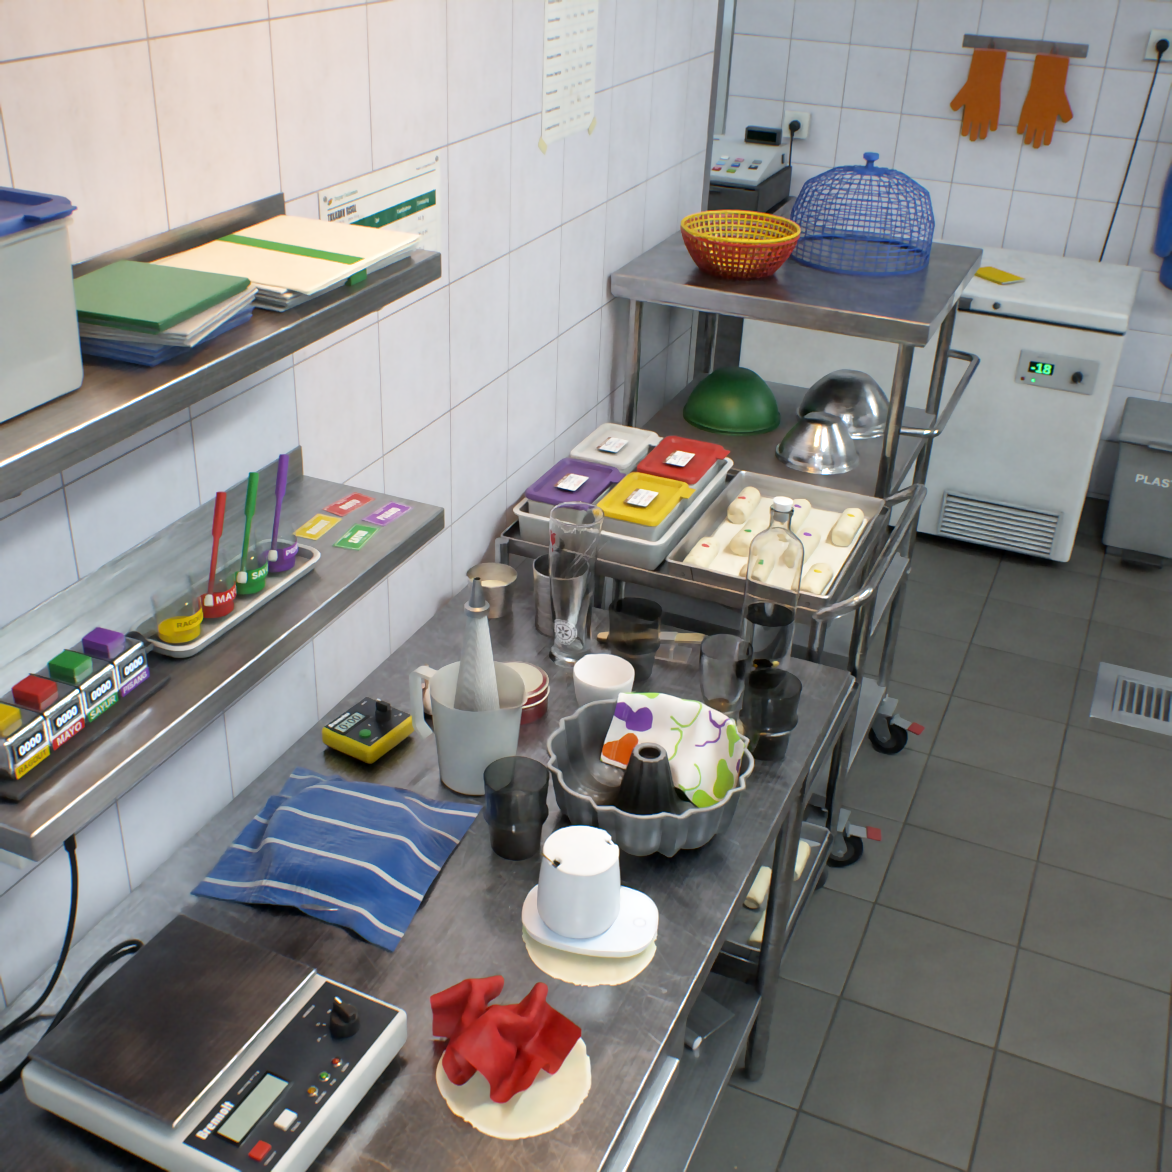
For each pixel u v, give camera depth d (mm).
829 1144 2359
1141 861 3053
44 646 1355
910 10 4311
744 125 4686
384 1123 1322
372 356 1835
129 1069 1277
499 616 2173
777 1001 2645
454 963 1512
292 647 1410
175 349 1184
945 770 3327
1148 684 3709
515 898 1607
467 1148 1301
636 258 2637
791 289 2493
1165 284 4295
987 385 4082
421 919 1570
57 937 1503
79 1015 1332
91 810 1167
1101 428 4014
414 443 2004
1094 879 2993
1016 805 3215
